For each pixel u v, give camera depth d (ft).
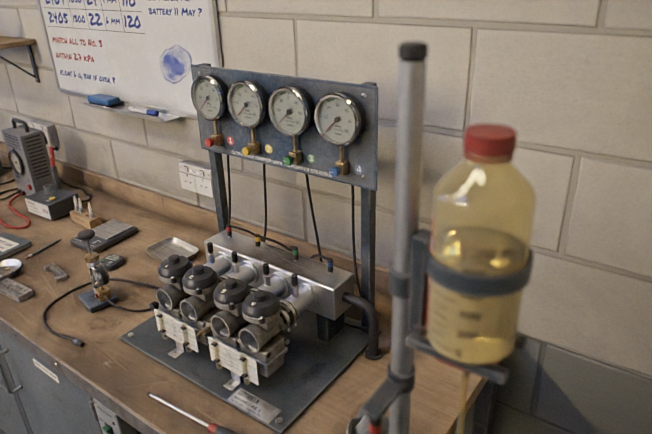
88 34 5.903
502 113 3.550
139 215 6.225
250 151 3.959
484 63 3.501
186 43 5.030
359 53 4.026
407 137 1.676
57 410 4.806
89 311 4.548
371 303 4.008
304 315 4.356
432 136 3.920
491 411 4.286
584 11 3.055
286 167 3.958
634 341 3.582
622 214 3.332
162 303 4.006
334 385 3.675
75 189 7.007
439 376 3.716
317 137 3.680
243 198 5.425
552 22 3.176
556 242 3.656
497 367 1.730
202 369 3.824
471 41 3.506
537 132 3.460
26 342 4.290
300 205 4.982
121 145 6.395
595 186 3.367
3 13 6.932
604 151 3.263
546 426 4.251
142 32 5.348
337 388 3.648
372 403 1.994
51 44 6.426
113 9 5.487
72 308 4.595
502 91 3.498
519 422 4.395
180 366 3.859
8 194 6.936
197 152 5.594
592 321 3.707
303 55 4.338
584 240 3.533
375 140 3.407
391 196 4.331
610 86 3.115
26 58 6.996
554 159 3.462
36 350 4.212
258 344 3.432
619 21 2.969
